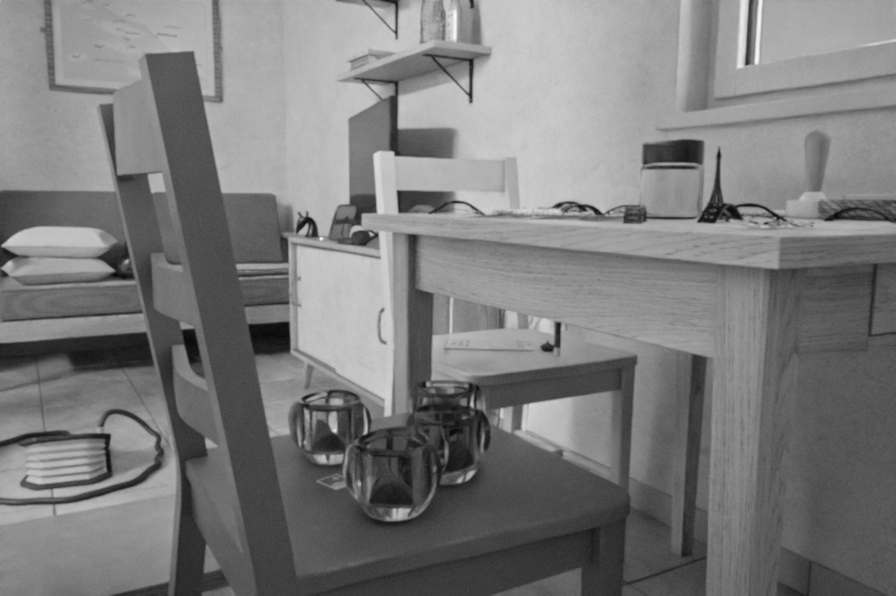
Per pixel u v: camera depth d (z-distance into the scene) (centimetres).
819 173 118.6
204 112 54.9
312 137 379.1
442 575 70.9
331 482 83.6
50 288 300.8
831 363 141.3
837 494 141.8
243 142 404.7
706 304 69.8
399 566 67.4
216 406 59.0
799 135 144.3
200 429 69.9
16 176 353.9
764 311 62.7
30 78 352.1
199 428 70.1
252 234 390.4
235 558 72.7
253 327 418.7
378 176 168.9
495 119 234.7
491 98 236.0
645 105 178.9
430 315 123.7
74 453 202.2
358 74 275.1
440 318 224.5
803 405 147.0
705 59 173.9
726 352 66.2
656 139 176.5
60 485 199.0
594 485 83.2
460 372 138.2
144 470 208.1
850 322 71.5
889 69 136.5
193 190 55.2
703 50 173.2
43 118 356.6
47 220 344.9
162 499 182.8
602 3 189.7
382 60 254.8
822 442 143.9
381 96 305.8
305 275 293.2
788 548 151.8
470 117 247.4
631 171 184.3
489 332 179.4
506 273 98.3
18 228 338.5
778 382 64.6
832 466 142.4
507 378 137.0
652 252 68.0
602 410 198.8
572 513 76.0
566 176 206.1
